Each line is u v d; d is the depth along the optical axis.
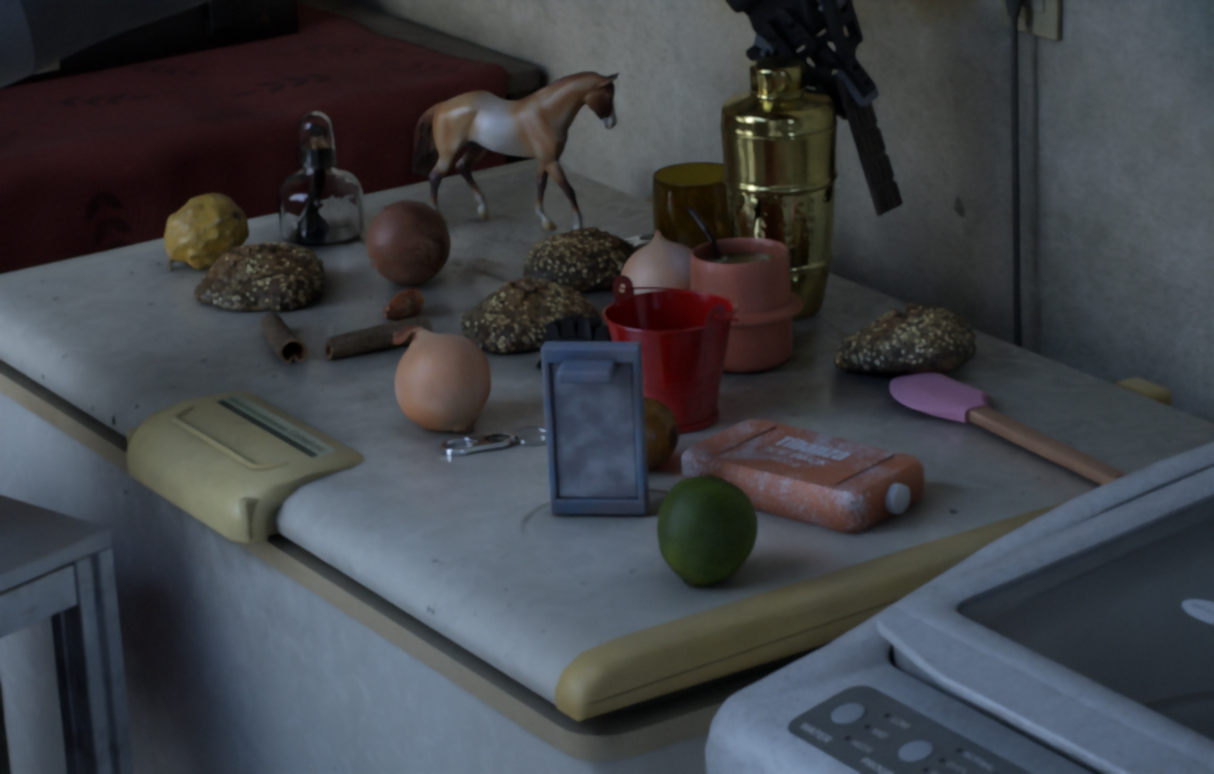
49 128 3.552
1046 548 2.344
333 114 3.580
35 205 3.416
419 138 3.317
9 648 3.281
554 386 2.575
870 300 3.055
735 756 2.259
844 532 2.550
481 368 2.768
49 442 3.082
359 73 3.706
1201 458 2.444
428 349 2.761
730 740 2.266
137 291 3.172
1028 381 2.841
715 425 2.774
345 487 2.688
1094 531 2.358
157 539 2.922
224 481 2.723
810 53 3.005
